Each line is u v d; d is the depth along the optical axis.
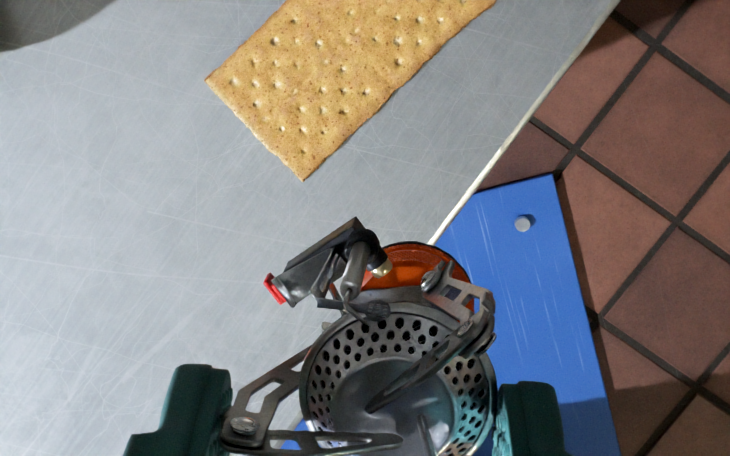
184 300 0.597
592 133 1.477
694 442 1.566
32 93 0.575
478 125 0.574
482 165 0.578
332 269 0.252
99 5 0.565
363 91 0.567
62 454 0.618
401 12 0.558
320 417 0.239
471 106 0.572
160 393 0.609
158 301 0.598
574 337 1.522
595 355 1.527
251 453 0.218
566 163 1.487
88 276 0.596
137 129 0.578
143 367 0.606
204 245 0.591
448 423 0.233
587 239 1.507
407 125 0.574
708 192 1.489
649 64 1.455
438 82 0.569
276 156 0.579
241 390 0.236
